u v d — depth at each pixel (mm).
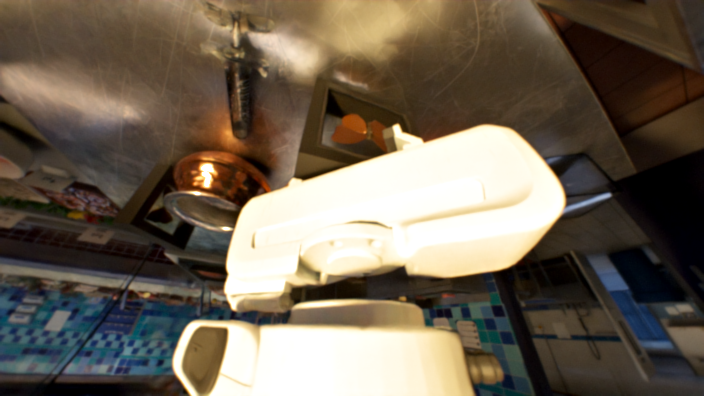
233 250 130
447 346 52
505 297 1560
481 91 192
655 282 2834
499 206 68
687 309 3644
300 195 134
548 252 3375
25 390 1197
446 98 202
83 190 434
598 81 883
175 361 78
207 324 83
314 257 103
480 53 162
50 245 1505
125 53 167
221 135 255
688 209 852
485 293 1714
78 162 306
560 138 235
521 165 74
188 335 84
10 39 150
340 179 125
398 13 143
